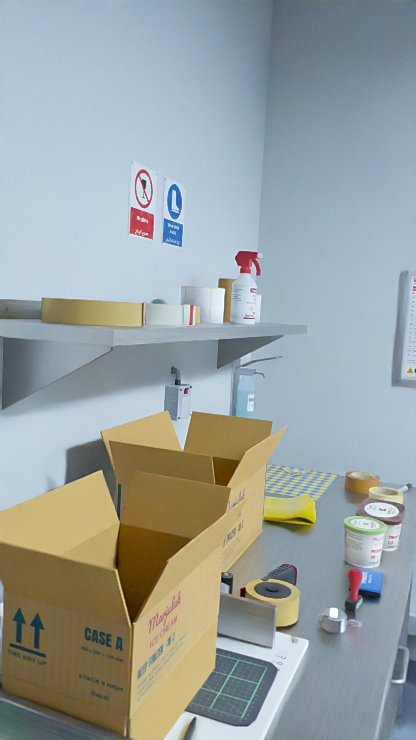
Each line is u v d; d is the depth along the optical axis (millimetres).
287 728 907
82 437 1547
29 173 1277
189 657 914
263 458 1586
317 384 2625
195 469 1320
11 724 796
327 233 2569
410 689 2511
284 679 1008
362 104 2481
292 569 1361
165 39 1763
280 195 2636
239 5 2257
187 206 1997
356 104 2491
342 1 2486
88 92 1443
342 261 2552
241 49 2313
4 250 1228
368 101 2472
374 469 2555
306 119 2572
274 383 2699
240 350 2323
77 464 1536
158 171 1794
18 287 1276
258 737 867
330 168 2547
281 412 2695
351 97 2496
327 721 928
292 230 2625
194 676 940
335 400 2600
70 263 1436
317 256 2591
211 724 889
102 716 761
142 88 1669
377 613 1275
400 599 1344
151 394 1877
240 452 1728
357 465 2581
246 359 2687
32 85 1262
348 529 1515
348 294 2551
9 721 797
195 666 941
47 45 1294
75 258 1452
